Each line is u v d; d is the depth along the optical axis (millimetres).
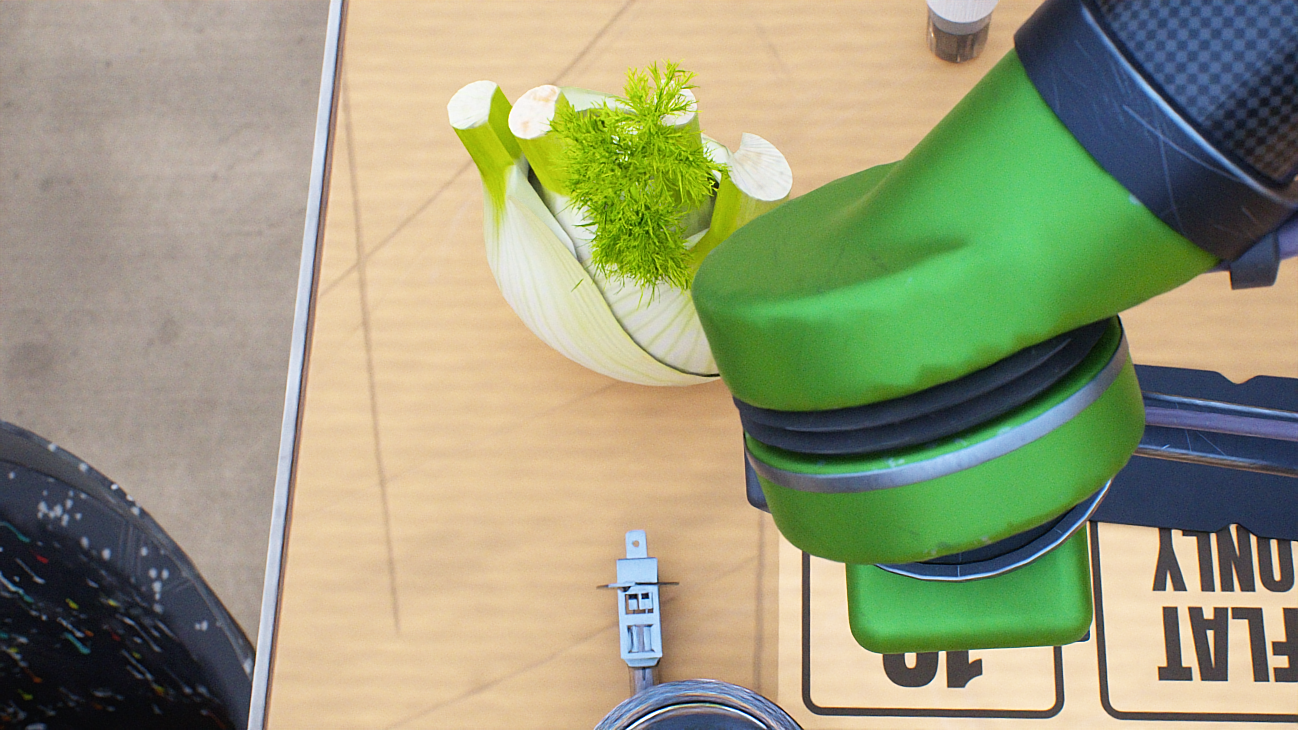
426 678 559
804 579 563
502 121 520
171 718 1362
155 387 1606
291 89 1716
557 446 586
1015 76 271
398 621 567
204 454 1578
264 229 1660
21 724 1344
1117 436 283
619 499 577
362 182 629
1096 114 258
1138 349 584
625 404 590
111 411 1600
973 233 267
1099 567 557
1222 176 256
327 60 677
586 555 571
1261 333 584
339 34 683
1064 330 271
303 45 1735
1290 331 583
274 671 564
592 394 592
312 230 649
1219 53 253
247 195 1675
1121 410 284
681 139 487
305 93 1713
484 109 512
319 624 568
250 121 1706
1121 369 286
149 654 1187
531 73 641
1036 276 267
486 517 578
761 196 489
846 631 556
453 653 562
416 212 623
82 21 1764
